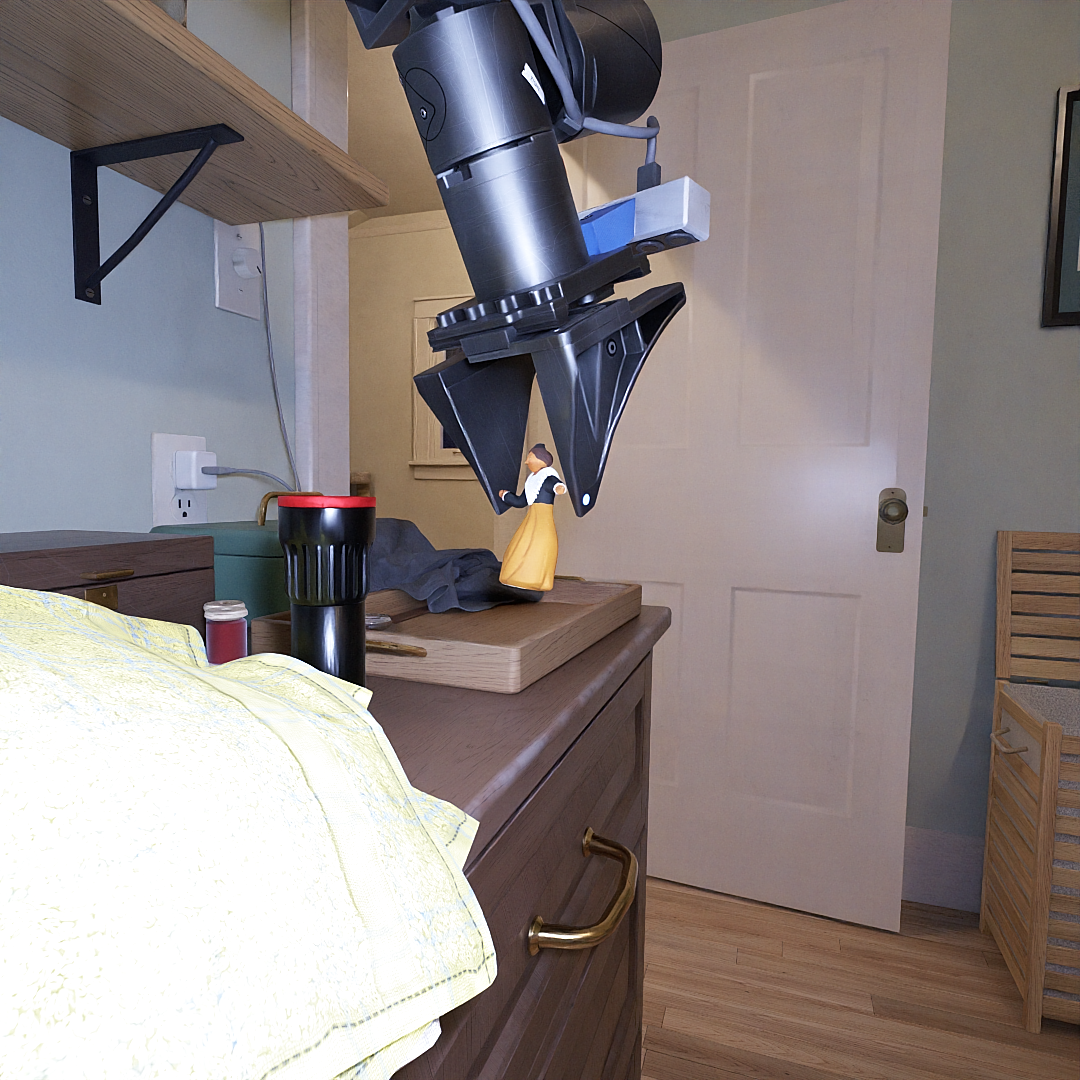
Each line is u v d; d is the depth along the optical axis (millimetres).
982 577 1643
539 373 300
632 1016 732
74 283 639
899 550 1529
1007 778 1478
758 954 1518
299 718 204
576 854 496
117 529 690
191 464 730
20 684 151
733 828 1709
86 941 118
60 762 138
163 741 158
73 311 639
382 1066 155
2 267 580
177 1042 116
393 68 2920
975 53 1579
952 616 1668
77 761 140
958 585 1660
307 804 173
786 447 1608
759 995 1395
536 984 428
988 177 1587
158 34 468
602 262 319
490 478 360
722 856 1724
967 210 1604
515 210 301
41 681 156
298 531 262
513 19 283
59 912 119
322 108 936
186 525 674
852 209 1527
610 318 303
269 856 152
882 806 1578
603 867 575
